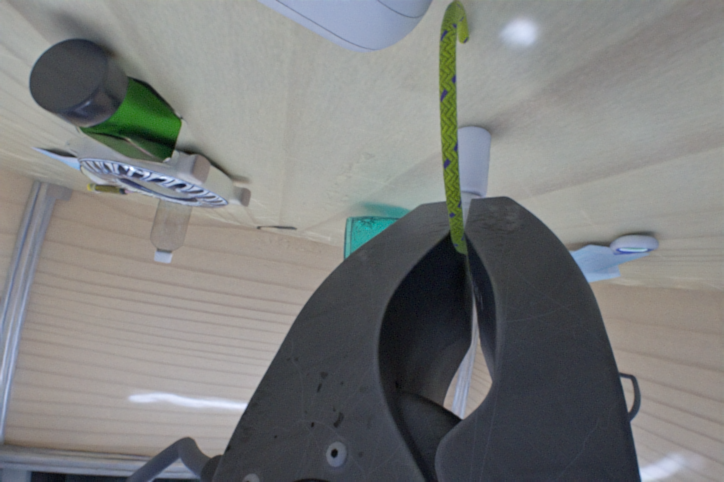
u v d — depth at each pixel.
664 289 0.496
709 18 0.052
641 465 0.456
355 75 0.108
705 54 0.061
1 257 0.519
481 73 0.093
